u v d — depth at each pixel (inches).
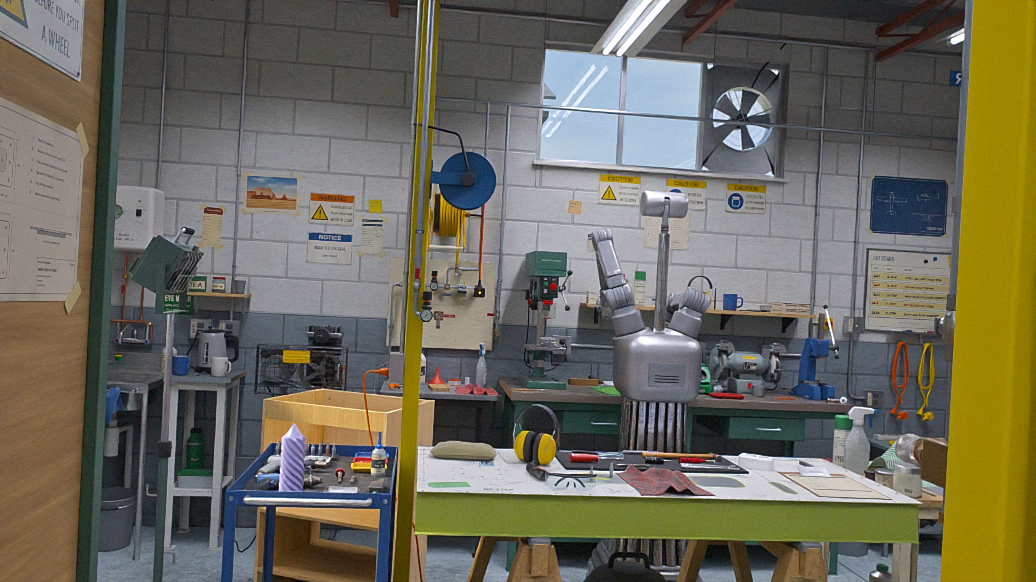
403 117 179.19
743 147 190.63
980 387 21.88
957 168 24.53
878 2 185.41
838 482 102.50
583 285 184.45
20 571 37.37
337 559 142.58
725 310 180.27
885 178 192.76
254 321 175.93
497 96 181.61
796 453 191.03
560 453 109.85
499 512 89.30
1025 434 20.90
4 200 34.13
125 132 172.29
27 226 36.22
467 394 164.03
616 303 143.78
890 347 193.52
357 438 150.32
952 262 24.52
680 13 186.40
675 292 187.08
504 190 179.83
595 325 184.94
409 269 116.24
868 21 187.32
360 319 178.59
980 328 22.00
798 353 190.77
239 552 160.60
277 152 176.05
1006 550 20.88
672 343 138.86
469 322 180.25
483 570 114.95
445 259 180.65
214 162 174.50
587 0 183.74
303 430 147.52
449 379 178.12
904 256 193.18
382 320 179.17
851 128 191.71
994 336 21.45
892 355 193.60
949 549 22.78
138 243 165.32
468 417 181.73
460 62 180.56
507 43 181.72
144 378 165.90
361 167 178.24
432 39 114.82
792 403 163.38
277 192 176.08
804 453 191.27
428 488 88.87
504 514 89.37
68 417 41.66
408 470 116.45
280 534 142.42
